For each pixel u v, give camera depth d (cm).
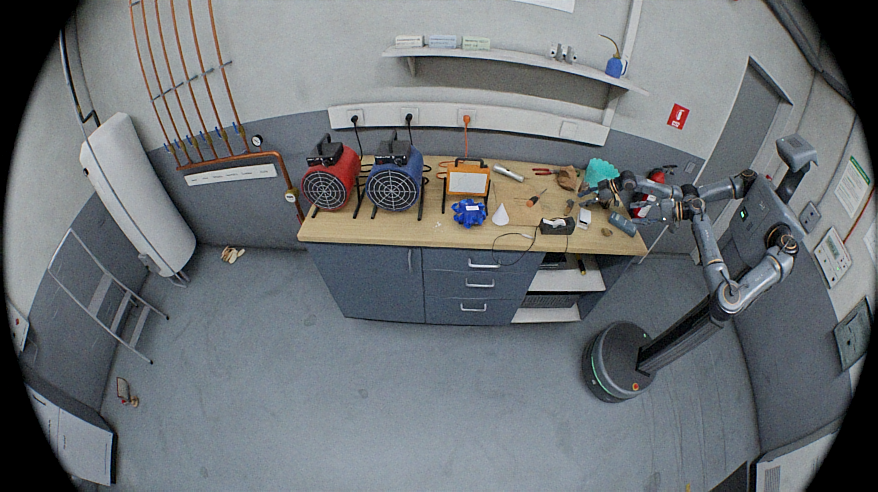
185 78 94.0
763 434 72.9
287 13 82.4
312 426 129.0
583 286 141.9
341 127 130.7
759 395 100.2
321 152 94.1
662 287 197.5
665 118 111.7
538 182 135.2
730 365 136.3
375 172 95.8
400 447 126.2
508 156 146.2
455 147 143.9
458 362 162.3
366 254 118.1
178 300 172.8
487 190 114.8
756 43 46.3
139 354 117.7
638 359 131.9
